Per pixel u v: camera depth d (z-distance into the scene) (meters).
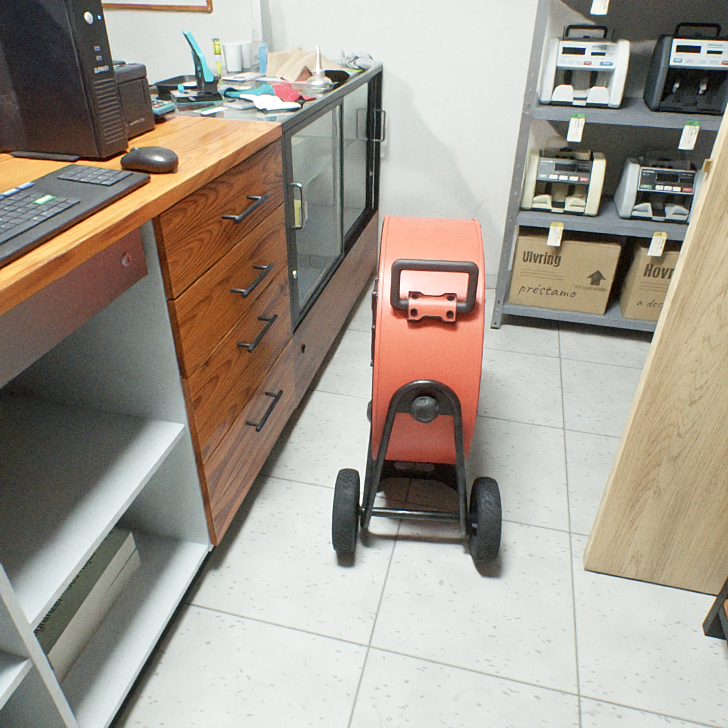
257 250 1.421
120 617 1.280
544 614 1.414
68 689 1.151
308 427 1.978
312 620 1.392
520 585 1.480
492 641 1.355
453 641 1.354
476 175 2.605
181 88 1.717
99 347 1.184
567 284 2.394
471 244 1.381
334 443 1.913
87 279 0.869
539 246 2.339
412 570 1.513
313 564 1.524
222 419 1.361
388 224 1.452
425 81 2.456
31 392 1.302
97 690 1.150
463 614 1.411
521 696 1.253
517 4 2.242
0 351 0.731
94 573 1.249
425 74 2.442
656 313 2.369
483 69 2.383
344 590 1.461
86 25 1.026
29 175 1.056
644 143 2.387
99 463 1.141
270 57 2.048
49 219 0.834
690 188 2.167
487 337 2.482
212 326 1.245
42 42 1.033
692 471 1.287
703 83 2.035
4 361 0.739
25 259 0.755
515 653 1.332
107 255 0.906
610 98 2.049
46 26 1.017
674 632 1.380
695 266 1.062
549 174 2.250
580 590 1.471
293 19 2.449
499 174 2.581
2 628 0.841
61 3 0.991
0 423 1.236
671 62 1.976
